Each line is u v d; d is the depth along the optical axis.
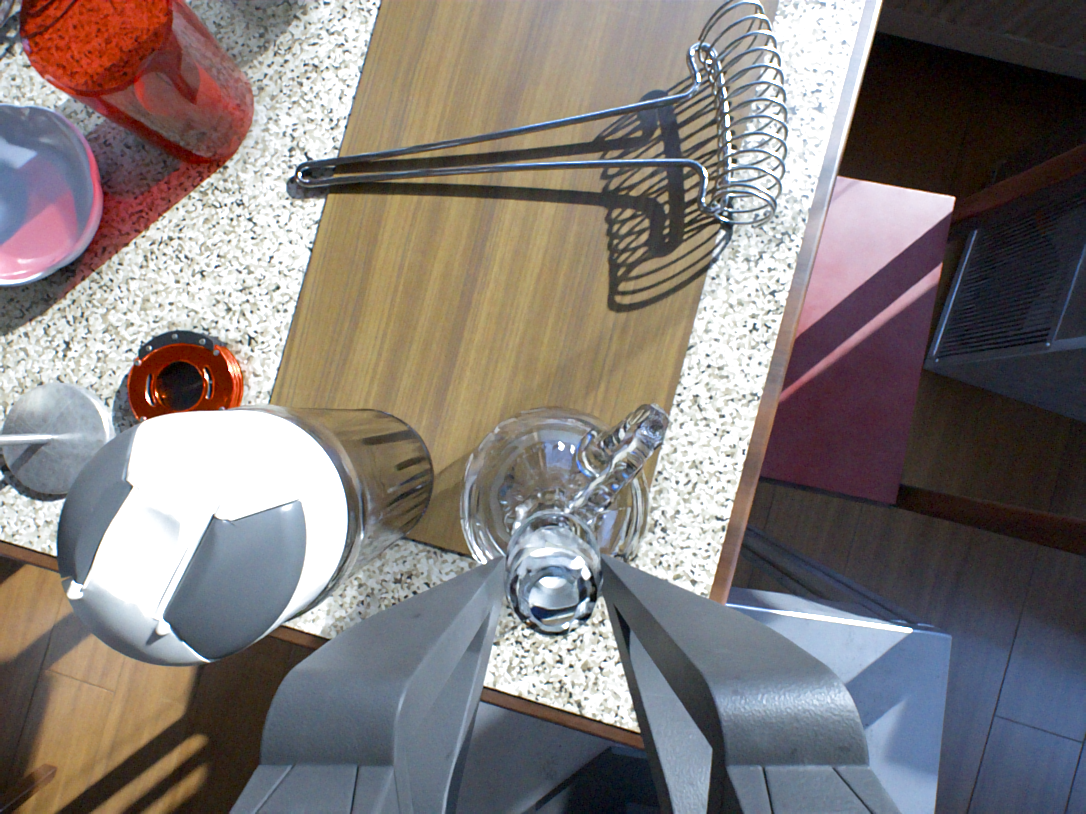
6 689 1.016
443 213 0.244
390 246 0.245
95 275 0.254
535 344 0.240
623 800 0.367
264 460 0.112
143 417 0.240
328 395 0.244
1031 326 0.744
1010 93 0.956
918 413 0.946
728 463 0.235
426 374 0.242
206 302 0.250
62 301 0.254
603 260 0.240
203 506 0.105
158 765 0.996
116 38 0.257
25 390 0.254
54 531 0.251
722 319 0.238
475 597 0.100
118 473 0.107
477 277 0.243
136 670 1.005
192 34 0.255
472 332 0.242
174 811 0.992
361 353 0.244
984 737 0.923
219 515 0.104
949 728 0.926
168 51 0.233
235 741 0.990
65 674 1.011
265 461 0.112
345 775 0.058
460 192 0.244
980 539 0.934
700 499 0.236
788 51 0.240
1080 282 0.686
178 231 0.252
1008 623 0.927
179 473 0.106
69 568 0.107
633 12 0.243
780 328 0.237
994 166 0.931
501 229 0.243
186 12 0.256
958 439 0.941
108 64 0.257
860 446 0.502
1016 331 0.758
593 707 0.235
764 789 0.055
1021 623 0.926
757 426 0.237
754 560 0.640
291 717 0.060
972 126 0.957
